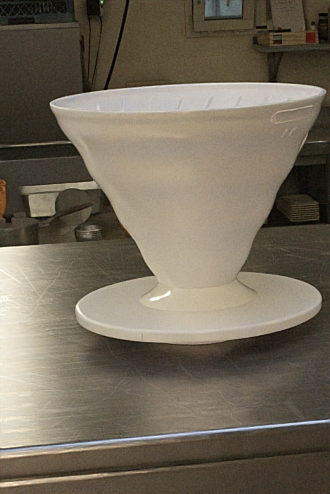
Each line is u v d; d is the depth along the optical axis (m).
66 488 0.457
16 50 6.230
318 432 0.467
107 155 0.537
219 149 0.524
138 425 0.470
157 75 7.083
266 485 0.468
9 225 4.268
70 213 4.424
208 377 0.521
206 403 0.490
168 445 0.459
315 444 0.467
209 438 0.461
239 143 0.525
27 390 0.514
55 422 0.477
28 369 0.542
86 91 6.560
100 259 0.741
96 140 0.532
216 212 0.544
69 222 4.764
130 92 0.615
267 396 0.495
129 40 7.023
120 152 0.531
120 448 0.457
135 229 0.559
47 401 0.500
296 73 7.195
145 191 0.539
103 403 0.495
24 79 6.263
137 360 0.548
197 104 0.621
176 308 0.565
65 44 6.259
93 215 4.932
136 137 0.521
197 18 6.998
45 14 6.267
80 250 0.768
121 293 0.600
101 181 0.553
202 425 0.467
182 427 0.466
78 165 6.377
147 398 0.499
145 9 7.003
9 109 6.281
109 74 6.873
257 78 7.168
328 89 7.240
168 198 0.539
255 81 7.170
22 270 0.722
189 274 0.563
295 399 0.490
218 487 0.465
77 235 4.250
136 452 0.458
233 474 0.465
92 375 0.530
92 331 0.558
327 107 7.237
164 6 7.014
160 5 7.010
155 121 0.514
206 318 0.551
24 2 6.238
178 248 0.556
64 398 0.503
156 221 0.548
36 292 0.671
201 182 0.532
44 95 6.293
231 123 0.517
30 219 4.357
